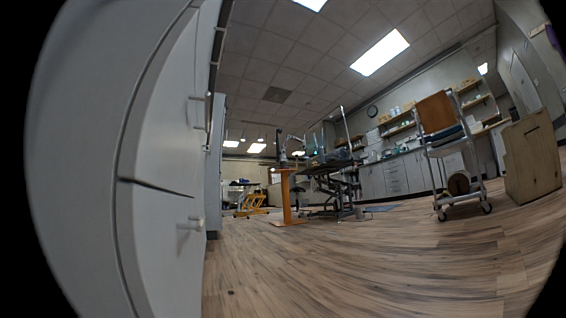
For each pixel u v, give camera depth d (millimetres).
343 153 2101
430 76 2589
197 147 502
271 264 716
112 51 68
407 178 2568
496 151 1230
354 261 645
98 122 59
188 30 138
